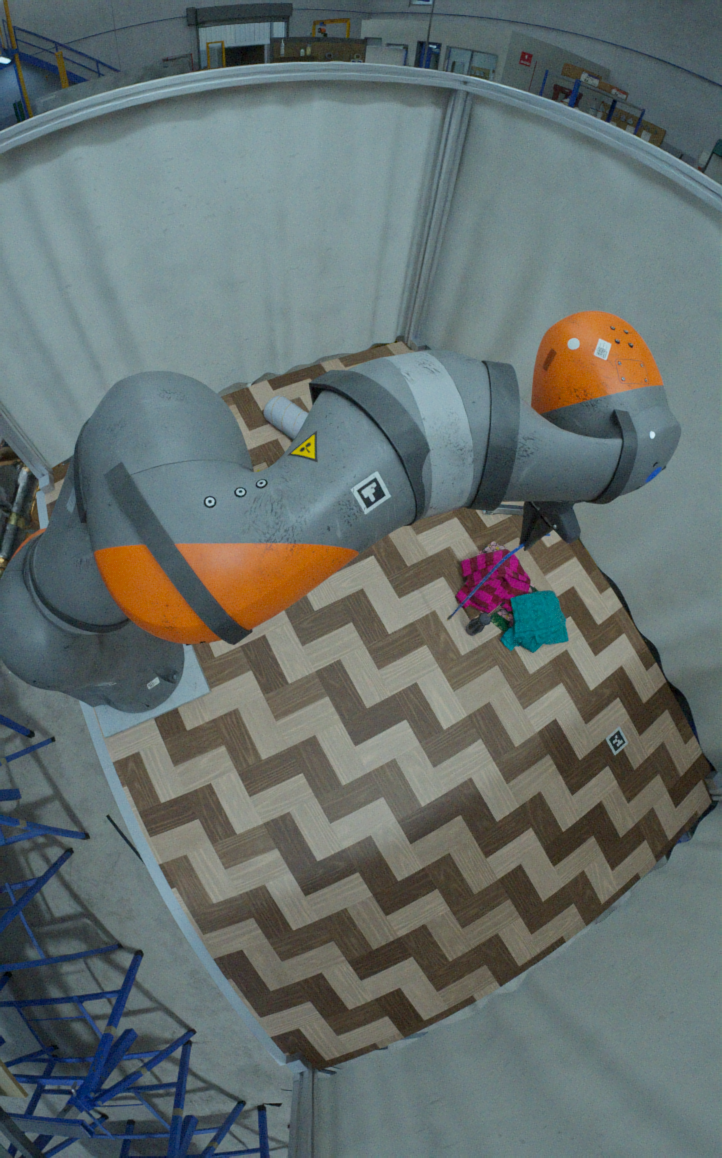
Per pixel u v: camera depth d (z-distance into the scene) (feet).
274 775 2.717
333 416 0.930
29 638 1.552
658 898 2.068
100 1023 2.945
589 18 10.420
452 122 2.186
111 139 1.569
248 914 2.284
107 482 0.814
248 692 2.940
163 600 0.852
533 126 1.845
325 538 0.918
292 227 2.839
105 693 2.460
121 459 0.830
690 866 2.185
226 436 0.960
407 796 2.707
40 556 1.176
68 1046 2.606
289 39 9.908
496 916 2.337
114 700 2.564
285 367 4.157
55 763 4.507
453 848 2.560
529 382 3.460
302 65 1.483
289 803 2.644
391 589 3.322
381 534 1.038
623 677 3.118
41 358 2.647
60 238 1.969
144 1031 3.014
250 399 4.036
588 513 3.457
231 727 2.830
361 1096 1.359
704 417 2.049
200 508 0.851
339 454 0.899
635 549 3.053
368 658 3.096
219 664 3.005
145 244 2.383
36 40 12.393
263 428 3.889
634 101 13.814
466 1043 1.655
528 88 14.791
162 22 17.125
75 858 4.020
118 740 2.710
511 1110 0.913
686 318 1.867
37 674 1.610
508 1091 1.075
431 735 2.891
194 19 17.935
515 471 1.003
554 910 2.340
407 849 2.550
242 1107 2.462
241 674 2.988
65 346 2.700
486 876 2.472
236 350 3.740
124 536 0.827
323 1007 1.990
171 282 2.762
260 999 1.987
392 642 3.154
